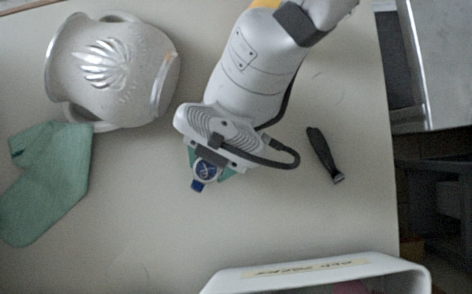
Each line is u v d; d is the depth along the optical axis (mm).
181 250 581
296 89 581
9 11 581
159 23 581
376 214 581
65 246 581
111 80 459
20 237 578
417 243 1122
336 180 566
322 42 581
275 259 581
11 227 577
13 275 581
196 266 581
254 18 383
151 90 475
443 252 1094
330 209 581
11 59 581
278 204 581
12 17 581
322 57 581
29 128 579
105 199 581
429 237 1341
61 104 581
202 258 581
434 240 1396
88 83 467
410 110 657
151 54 467
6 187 581
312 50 581
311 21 344
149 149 581
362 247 581
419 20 587
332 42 581
